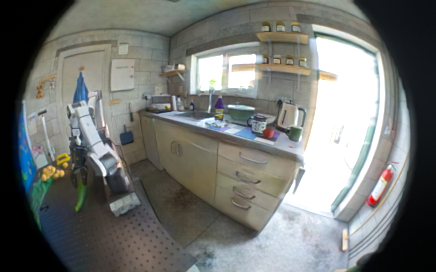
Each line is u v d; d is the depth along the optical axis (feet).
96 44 2.182
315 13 1.098
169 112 4.558
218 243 2.485
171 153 4.122
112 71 3.282
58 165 1.035
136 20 2.599
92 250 0.325
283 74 2.757
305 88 2.478
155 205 3.556
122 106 4.600
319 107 6.302
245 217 2.671
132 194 1.146
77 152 0.947
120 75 3.671
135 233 0.782
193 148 3.183
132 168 5.402
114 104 4.218
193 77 5.187
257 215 2.399
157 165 5.439
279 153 1.659
